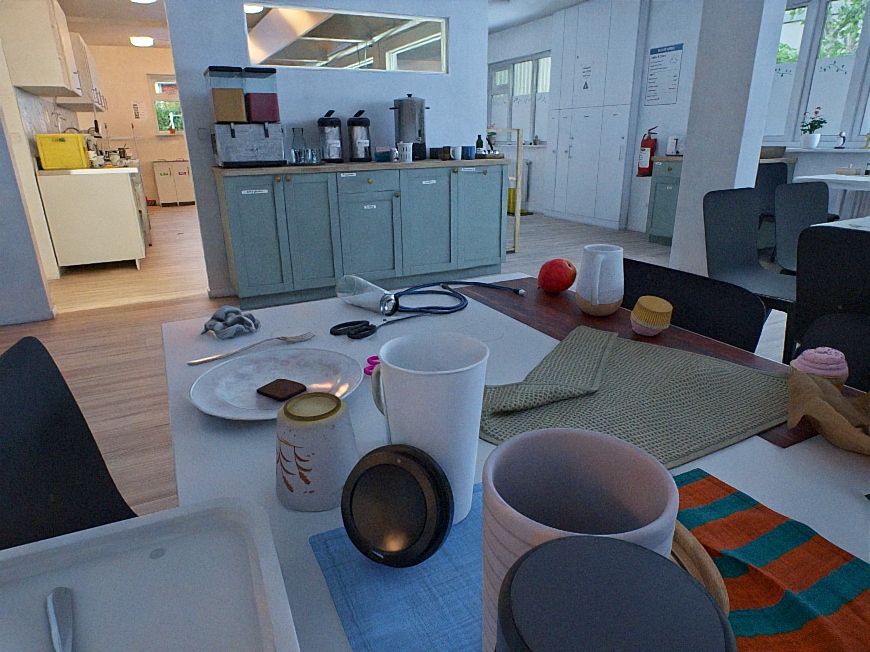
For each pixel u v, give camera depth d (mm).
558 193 7192
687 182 2976
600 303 972
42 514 640
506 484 331
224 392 703
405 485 411
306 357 792
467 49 4219
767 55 2578
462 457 440
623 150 6097
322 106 3864
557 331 926
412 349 481
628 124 5982
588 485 343
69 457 757
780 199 2638
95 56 8591
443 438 425
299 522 477
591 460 337
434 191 3926
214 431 628
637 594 194
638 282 1104
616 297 973
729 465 548
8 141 3183
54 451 724
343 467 493
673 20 5439
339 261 3751
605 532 346
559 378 736
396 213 3836
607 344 851
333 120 3690
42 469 680
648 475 307
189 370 795
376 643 360
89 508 770
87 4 6032
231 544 396
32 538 592
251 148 3407
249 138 3385
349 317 1019
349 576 415
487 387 719
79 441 795
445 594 397
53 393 765
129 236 4673
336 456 486
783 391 694
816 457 560
